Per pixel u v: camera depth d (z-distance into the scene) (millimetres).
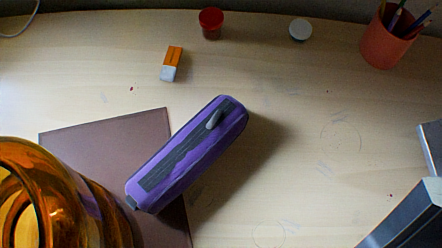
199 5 653
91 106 537
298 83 547
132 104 537
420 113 525
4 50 586
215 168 498
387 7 506
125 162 500
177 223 467
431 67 559
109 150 507
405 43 473
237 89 544
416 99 535
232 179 492
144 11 605
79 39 587
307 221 467
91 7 665
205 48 572
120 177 492
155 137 514
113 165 499
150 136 515
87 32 592
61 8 665
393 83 546
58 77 559
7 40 595
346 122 521
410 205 259
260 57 565
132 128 520
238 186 488
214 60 564
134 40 582
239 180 491
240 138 514
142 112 529
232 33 583
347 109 529
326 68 557
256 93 541
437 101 533
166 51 572
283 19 594
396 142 507
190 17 597
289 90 542
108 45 579
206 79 551
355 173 491
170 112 531
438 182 247
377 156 499
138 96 542
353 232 458
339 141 510
